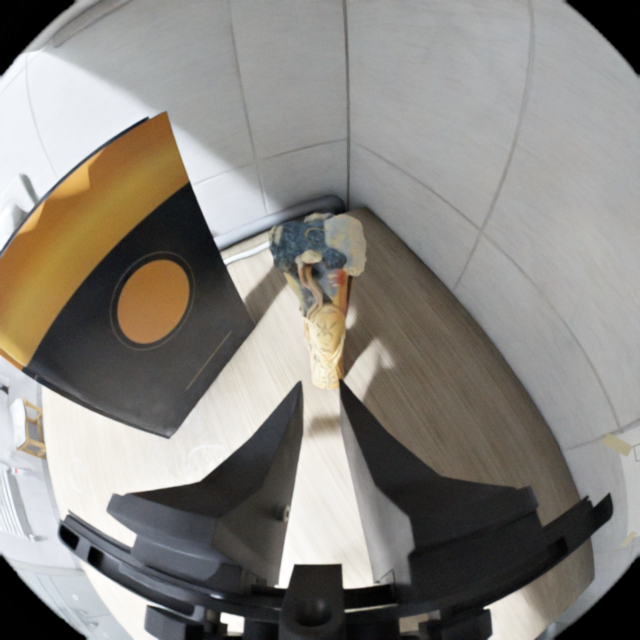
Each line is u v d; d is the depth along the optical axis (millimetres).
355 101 281
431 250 313
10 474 413
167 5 74
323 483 206
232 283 228
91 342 119
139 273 137
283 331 290
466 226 240
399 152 273
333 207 414
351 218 115
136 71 135
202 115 229
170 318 177
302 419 99
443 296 304
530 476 178
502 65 93
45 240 71
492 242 217
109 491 186
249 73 210
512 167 153
